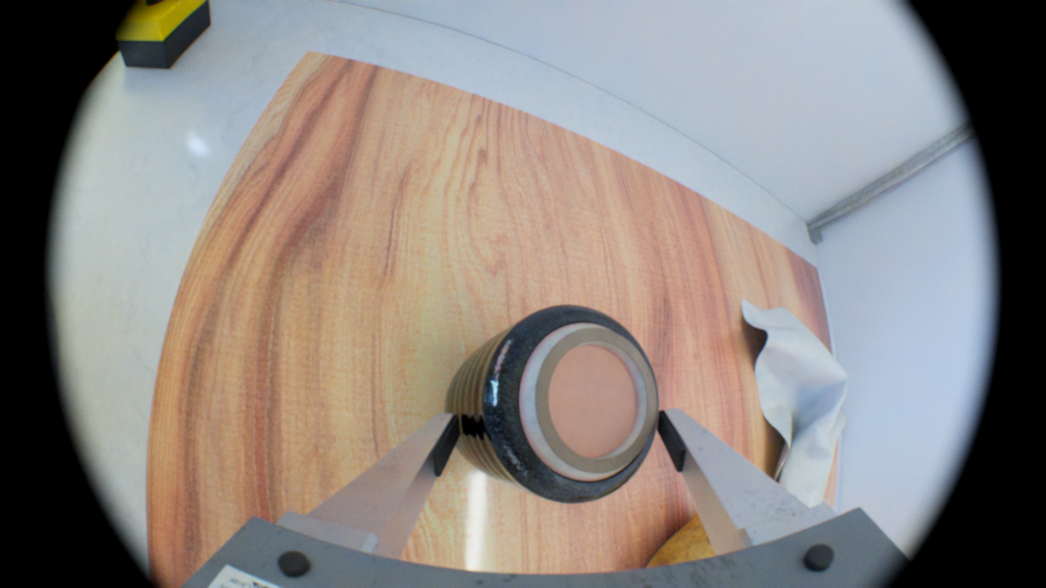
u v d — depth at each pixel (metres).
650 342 0.266
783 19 0.229
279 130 0.201
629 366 0.144
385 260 0.206
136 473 0.099
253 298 0.166
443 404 0.192
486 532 0.175
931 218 0.288
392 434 0.175
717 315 0.311
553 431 0.118
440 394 0.193
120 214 0.133
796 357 0.280
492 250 0.237
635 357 0.142
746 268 0.361
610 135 0.335
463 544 0.167
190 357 0.139
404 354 0.193
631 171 0.326
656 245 0.305
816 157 0.380
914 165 0.304
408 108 0.249
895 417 0.299
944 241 0.265
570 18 0.286
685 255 0.318
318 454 0.155
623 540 0.202
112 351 0.113
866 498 0.293
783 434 0.273
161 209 0.150
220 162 0.177
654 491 0.224
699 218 0.349
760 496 0.076
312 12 0.245
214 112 0.182
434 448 0.122
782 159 0.401
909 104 0.239
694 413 0.262
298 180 0.197
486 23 0.297
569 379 0.134
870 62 0.223
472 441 0.140
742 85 0.318
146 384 0.121
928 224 0.294
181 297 0.145
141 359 0.123
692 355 0.280
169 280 0.144
